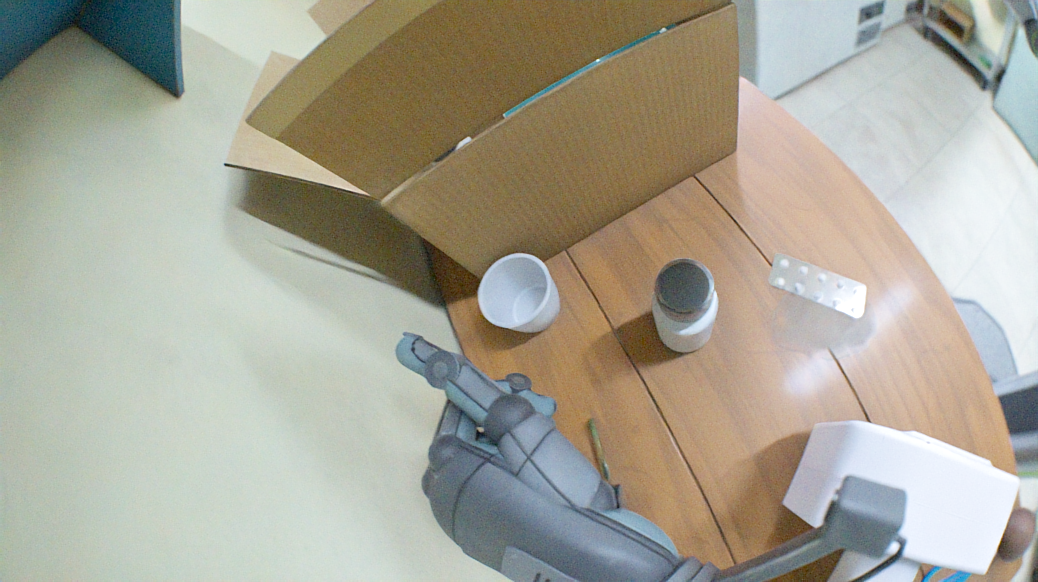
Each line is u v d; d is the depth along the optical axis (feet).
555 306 1.188
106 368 0.315
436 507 0.531
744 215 1.093
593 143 0.947
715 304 0.834
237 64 0.969
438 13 0.495
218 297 0.588
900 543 0.170
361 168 0.746
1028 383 0.663
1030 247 1.278
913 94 2.605
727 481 0.880
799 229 0.991
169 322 0.459
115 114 0.425
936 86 2.362
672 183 1.215
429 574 0.656
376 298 1.139
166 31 0.471
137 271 0.426
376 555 0.583
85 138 0.343
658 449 1.000
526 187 1.014
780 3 2.306
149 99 0.534
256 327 0.648
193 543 0.311
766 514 0.793
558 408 1.175
